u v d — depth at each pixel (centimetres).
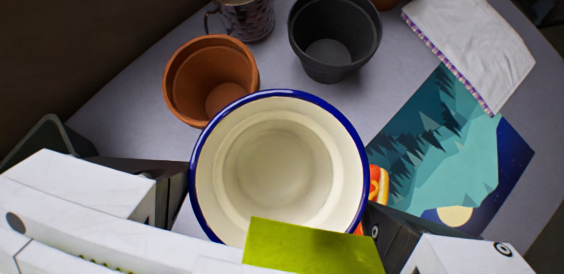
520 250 33.3
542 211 34.1
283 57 41.8
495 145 36.9
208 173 14.5
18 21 24.7
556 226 106.2
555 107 37.4
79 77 37.9
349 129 13.0
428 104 38.9
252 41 41.4
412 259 8.9
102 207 6.6
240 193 20.9
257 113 15.9
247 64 33.1
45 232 5.4
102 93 42.6
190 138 40.0
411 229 9.7
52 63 32.5
